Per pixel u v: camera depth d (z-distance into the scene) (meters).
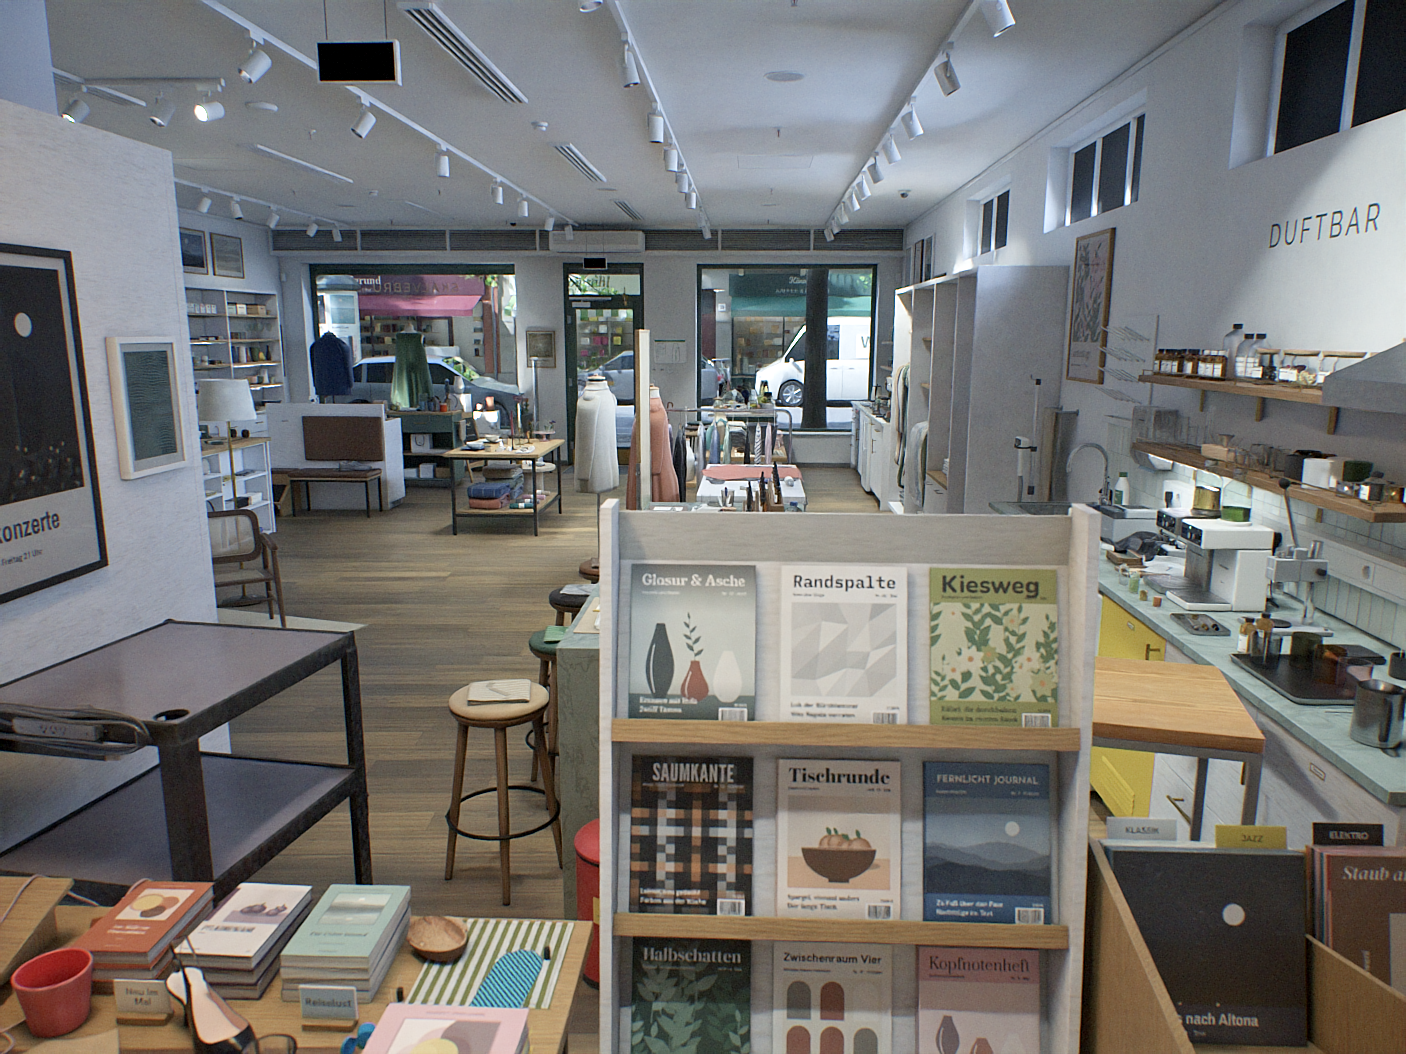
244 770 2.713
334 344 13.436
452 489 9.100
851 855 1.718
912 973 1.783
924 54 4.992
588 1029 2.689
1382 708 2.251
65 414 2.596
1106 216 5.555
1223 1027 1.666
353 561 8.135
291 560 8.163
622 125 6.737
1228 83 4.133
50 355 2.537
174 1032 1.568
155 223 3.011
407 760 4.370
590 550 8.574
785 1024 1.779
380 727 4.732
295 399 14.012
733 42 4.797
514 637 6.130
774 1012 1.781
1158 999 1.416
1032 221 7.044
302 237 13.374
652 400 6.706
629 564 1.715
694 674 1.681
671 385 13.736
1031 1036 1.752
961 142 7.297
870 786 1.726
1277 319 3.722
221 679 2.296
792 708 1.670
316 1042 1.547
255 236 12.982
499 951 1.774
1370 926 1.672
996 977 1.763
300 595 7.085
